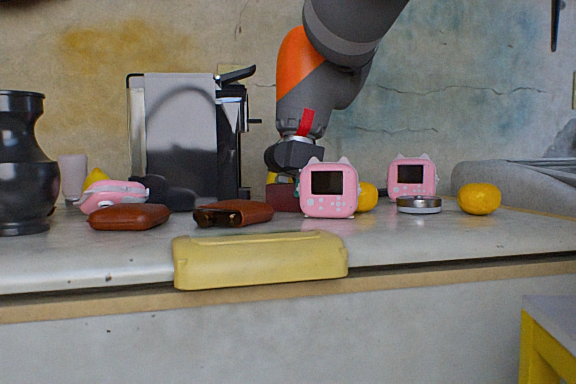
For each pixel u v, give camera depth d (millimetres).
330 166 838
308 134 949
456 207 991
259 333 651
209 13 1317
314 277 623
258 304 647
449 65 1511
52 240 684
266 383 661
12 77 1216
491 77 1551
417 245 696
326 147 1439
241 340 646
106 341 603
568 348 443
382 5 722
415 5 1462
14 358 578
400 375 712
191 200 950
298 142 912
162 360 623
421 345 716
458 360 734
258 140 1386
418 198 926
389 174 1076
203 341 633
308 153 920
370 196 910
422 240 705
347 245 676
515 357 760
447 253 703
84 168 1044
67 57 1242
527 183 1072
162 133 935
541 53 1588
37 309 576
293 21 1376
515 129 1593
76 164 1028
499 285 738
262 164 1397
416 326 710
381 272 688
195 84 926
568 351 449
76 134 1266
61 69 1242
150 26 1284
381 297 691
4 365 576
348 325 683
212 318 633
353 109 1448
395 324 701
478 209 866
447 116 1527
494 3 1527
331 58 815
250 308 645
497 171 1164
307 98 926
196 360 634
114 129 1288
